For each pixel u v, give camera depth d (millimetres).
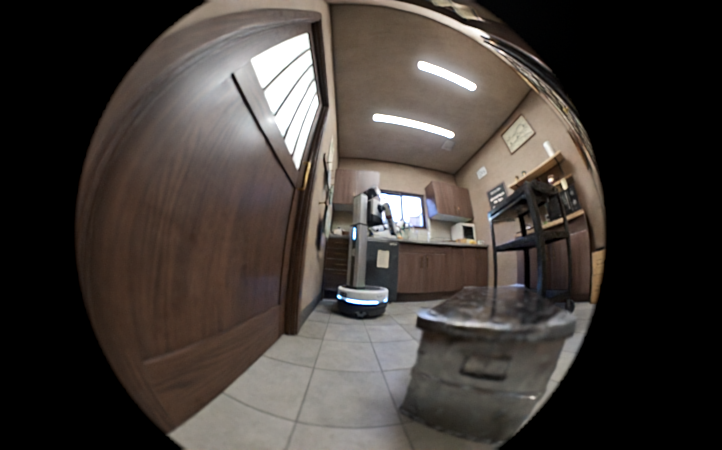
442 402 156
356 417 218
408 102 1526
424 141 2194
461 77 831
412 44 671
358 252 1419
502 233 1529
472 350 173
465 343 194
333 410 247
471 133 1635
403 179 2835
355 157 2962
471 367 156
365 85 1391
